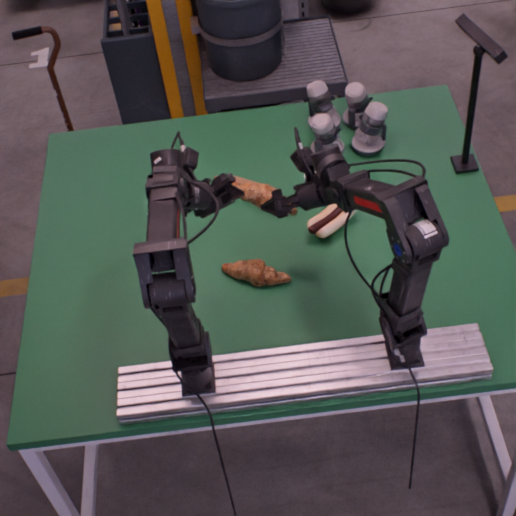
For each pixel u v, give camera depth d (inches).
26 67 156.35
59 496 74.18
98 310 74.90
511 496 82.92
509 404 98.73
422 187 55.00
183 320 57.55
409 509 90.92
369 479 93.72
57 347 72.42
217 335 71.83
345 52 150.87
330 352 67.68
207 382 65.65
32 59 158.03
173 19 112.84
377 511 91.08
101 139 91.67
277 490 93.76
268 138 89.35
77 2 171.09
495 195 122.73
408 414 98.97
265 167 86.19
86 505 85.33
